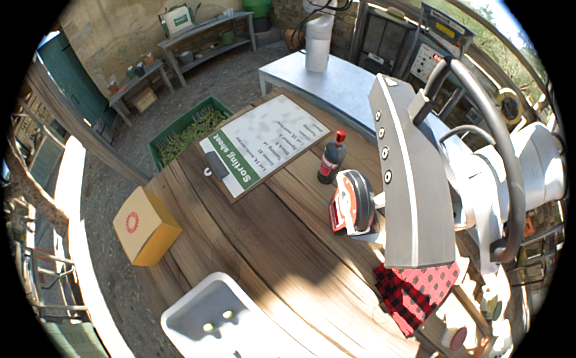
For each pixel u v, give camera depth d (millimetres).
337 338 245
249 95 1804
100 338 554
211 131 461
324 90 534
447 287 240
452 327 187
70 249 962
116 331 687
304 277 305
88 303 728
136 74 1369
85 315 627
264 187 385
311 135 438
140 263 255
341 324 258
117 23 780
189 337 230
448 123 1450
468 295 205
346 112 487
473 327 169
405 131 74
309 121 459
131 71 1399
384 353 212
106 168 1486
